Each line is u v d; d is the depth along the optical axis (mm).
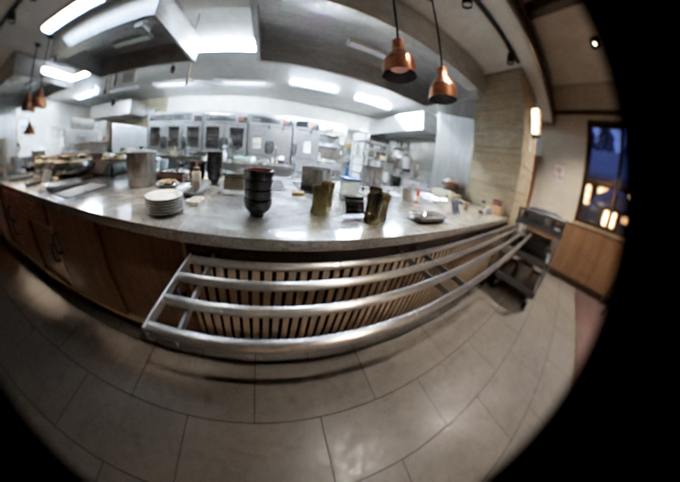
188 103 4543
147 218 457
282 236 493
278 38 1470
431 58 872
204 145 4098
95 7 476
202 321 579
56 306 348
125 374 321
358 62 1659
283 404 416
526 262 562
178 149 4025
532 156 706
